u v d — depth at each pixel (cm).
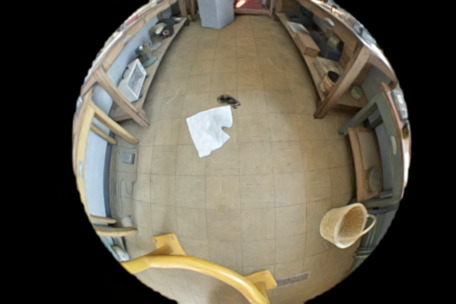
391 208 46.7
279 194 96.2
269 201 94.8
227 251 83.3
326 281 63.2
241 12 171.1
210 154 105.5
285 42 149.4
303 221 89.2
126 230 70.1
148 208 91.8
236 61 135.2
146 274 65.9
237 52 140.4
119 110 97.9
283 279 73.7
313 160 103.1
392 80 43.4
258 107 117.1
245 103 118.3
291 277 73.8
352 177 97.4
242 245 84.9
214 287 70.4
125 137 93.0
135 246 78.2
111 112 98.1
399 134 36.2
